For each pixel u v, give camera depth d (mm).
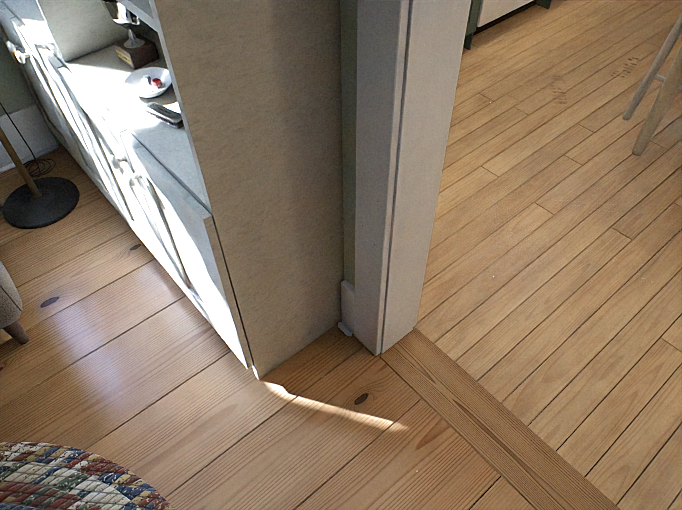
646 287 1591
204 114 807
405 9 742
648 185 1879
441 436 1308
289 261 1184
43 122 1979
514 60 2431
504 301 1566
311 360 1449
